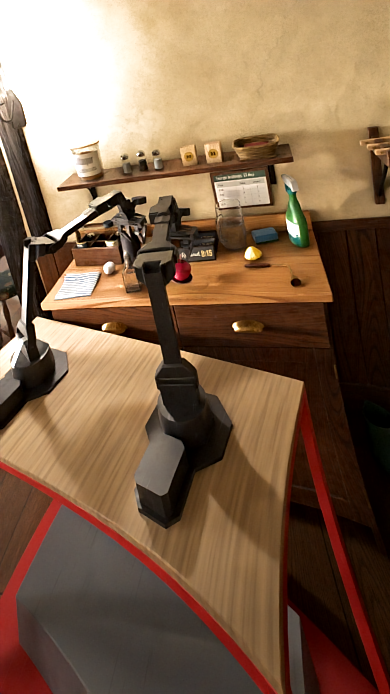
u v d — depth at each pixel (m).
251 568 0.837
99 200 1.480
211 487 0.944
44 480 1.045
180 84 1.713
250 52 1.611
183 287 1.520
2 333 3.071
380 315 1.789
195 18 1.625
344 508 1.545
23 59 1.856
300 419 1.077
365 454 1.794
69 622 1.365
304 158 1.677
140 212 1.933
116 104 1.808
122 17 1.694
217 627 0.821
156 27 1.671
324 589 1.526
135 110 1.794
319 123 1.624
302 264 1.502
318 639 1.343
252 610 0.806
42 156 1.977
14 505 1.909
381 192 1.603
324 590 1.524
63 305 1.604
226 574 0.837
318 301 1.338
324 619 1.489
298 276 1.440
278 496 0.910
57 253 2.121
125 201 1.501
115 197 1.480
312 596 1.517
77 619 1.363
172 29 1.658
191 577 0.843
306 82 1.593
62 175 1.980
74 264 1.879
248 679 1.236
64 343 1.494
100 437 1.107
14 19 1.812
